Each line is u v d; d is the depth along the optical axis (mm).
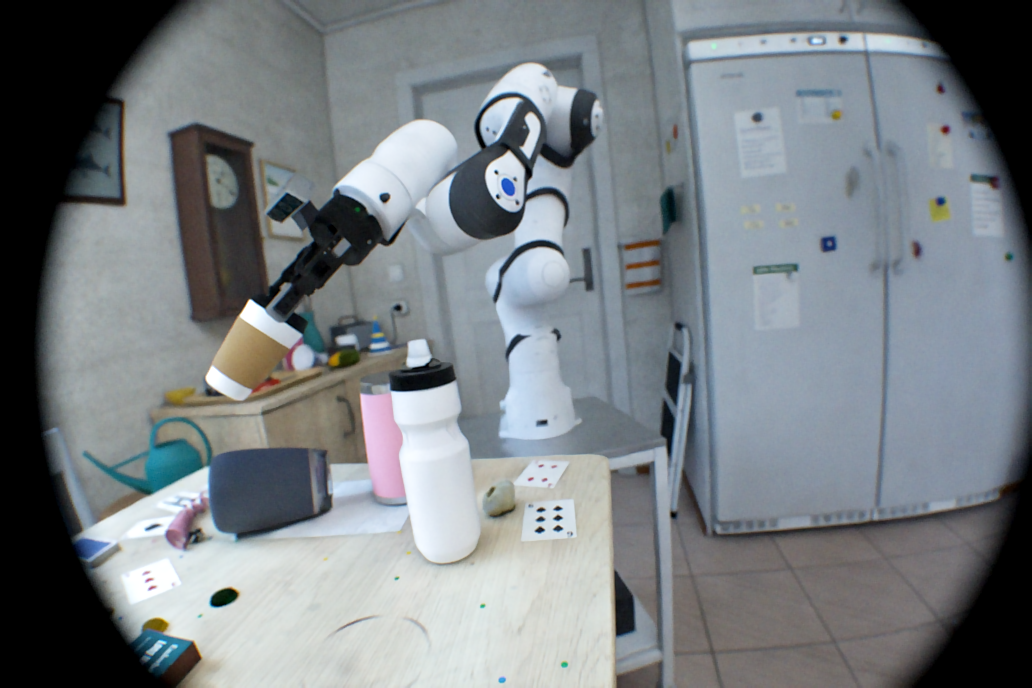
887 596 1164
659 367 2143
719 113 1332
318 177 2059
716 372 1471
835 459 1459
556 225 882
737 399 1475
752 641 1116
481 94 2114
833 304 1379
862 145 1282
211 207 1285
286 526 561
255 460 533
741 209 1372
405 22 2029
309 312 1761
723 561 1482
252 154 1620
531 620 363
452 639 348
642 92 1943
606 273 2092
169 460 922
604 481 610
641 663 898
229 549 508
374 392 571
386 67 2080
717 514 1559
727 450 1508
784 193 1345
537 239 845
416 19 2019
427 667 320
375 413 575
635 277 2027
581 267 2189
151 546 514
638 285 2030
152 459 909
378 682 306
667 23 1457
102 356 1013
